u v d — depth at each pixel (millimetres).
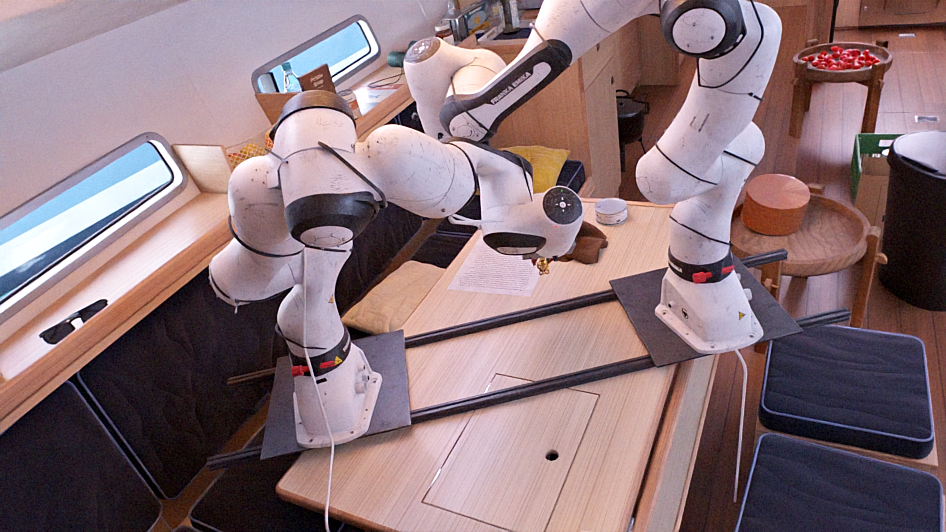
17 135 1445
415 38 2816
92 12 1201
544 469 1098
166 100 1797
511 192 1114
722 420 2008
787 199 2130
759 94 983
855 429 1406
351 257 2042
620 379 1238
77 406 1290
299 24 2262
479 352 1376
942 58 3949
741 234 2216
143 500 1451
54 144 1523
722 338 1218
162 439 1484
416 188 865
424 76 1099
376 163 839
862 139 2976
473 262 1667
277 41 2171
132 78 1702
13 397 1154
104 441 1352
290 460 1610
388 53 2654
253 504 1519
